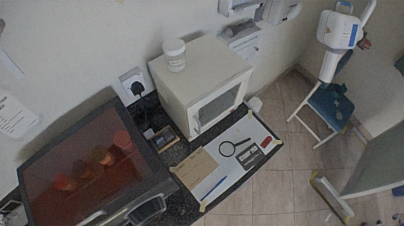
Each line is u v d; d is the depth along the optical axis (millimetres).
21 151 467
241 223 1313
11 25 232
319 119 1804
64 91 478
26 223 509
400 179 654
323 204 1353
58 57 390
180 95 517
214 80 546
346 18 473
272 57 1426
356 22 482
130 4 430
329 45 568
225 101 780
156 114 829
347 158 1568
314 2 1138
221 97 790
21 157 480
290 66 2028
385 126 1379
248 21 778
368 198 1328
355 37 523
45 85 411
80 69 471
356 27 492
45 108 458
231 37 759
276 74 1868
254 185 1472
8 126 372
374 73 1272
